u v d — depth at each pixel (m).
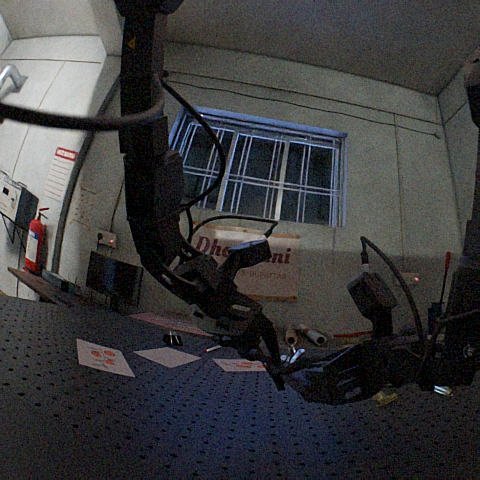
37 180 1.064
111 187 1.379
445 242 2.051
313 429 0.226
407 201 2.121
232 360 0.497
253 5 1.894
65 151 1.231
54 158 1.161
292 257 1.632
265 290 1.471
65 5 1.323
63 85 1.462
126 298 1.007
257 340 0.223
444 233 2.088
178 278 0.217
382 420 0.259
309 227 1.772
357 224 1.895
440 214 2.163
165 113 1.775
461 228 2.136
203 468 0.085
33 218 0.839
